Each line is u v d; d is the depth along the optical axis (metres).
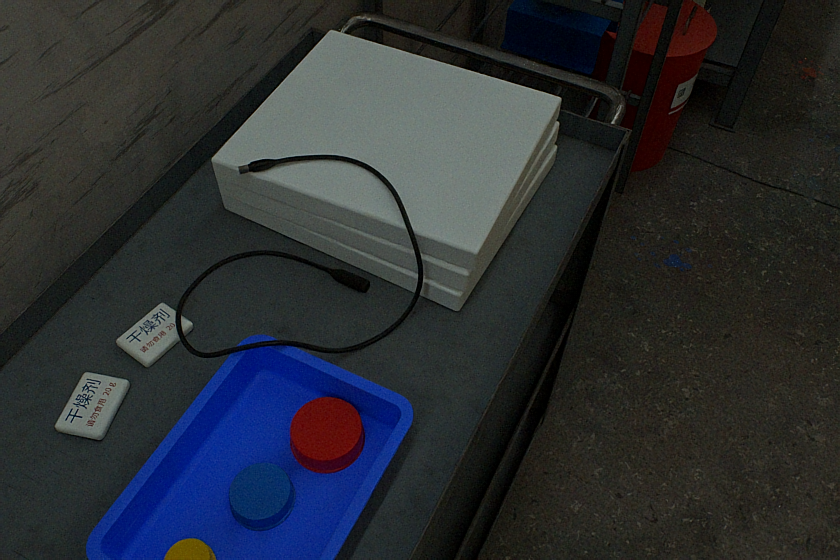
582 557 1.442
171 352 0.770
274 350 0.723
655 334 1.757
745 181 2.070
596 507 1.502
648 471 1.551
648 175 2.076
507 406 1.113
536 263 0.852
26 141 0.785
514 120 0.861
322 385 0.725
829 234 1.959
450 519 1.008
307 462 0.685
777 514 1.502
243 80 1.093
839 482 1.545
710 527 1.483
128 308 0.802
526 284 0.833
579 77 1.008
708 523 1.487
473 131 0.848
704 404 1.648
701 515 1.497
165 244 0.857
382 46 0.940
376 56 0.928
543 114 0.868
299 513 0.668
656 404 1.646
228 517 0.664
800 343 1.751
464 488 1.035
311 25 1.206
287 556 0.645
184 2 0.923
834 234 1.959
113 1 0.822
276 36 1.128
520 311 0.811
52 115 0.804
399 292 0.823
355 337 0.786
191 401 0.737
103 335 0.781
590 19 1.415
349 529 0.618
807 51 2.438
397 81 0.899
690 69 1.840
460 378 0.759
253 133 0.838
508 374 0.743
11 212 0.801
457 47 1.053
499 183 0.799
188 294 0.806
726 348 1.738
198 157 0.923
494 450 1.070
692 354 1.726
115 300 0.808
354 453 0.692
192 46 0.966
